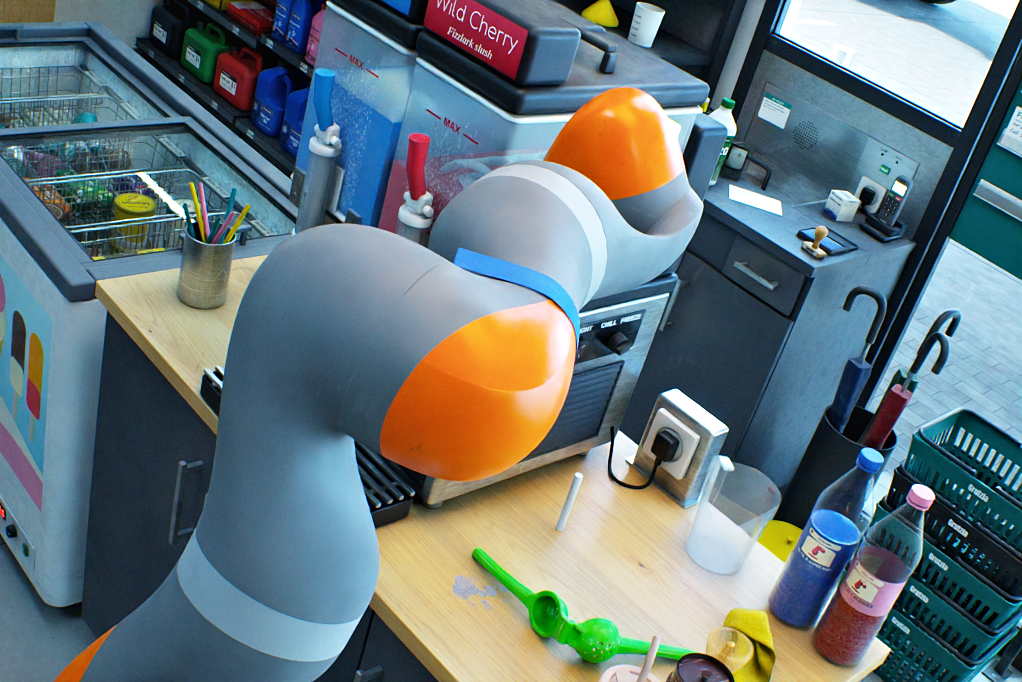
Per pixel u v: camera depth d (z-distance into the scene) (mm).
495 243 859
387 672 1551
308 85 4403
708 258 3081
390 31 1448
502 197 895
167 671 801
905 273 3239
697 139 1594
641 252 1009
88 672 845
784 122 3436
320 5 4405
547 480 1813
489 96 1345
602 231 940
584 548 1693
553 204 899
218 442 793
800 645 1632
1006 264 2948
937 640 2834
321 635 792
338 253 754
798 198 3508
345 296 740
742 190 3149
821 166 3374
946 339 2798
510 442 752
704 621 1624
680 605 1640
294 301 752
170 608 800
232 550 771
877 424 2991
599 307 1641
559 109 1367
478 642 1473
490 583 1575
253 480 770
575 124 1066
